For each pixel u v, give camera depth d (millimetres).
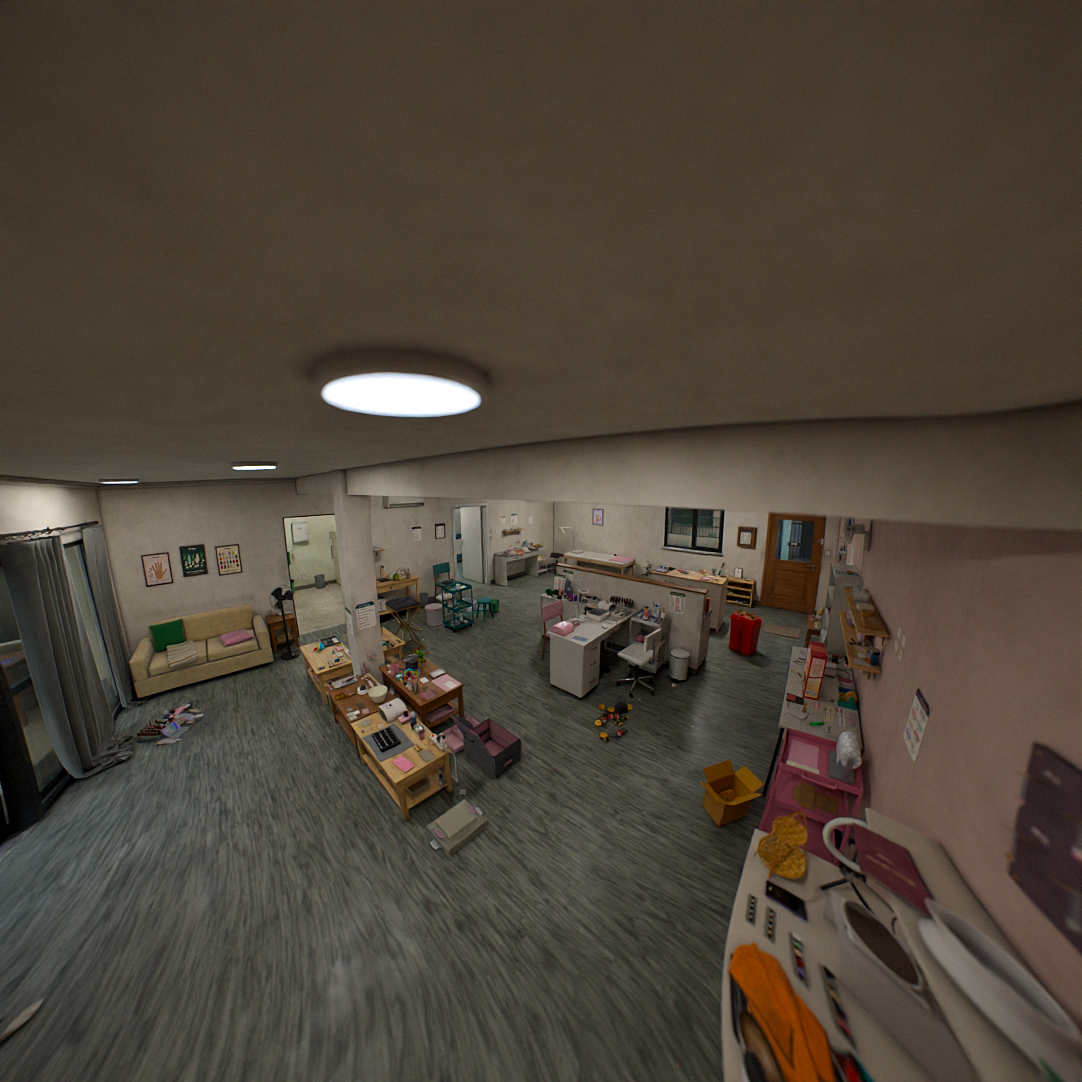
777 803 1855
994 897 803
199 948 1403
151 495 3600
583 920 1555
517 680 4271
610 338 411
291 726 3132
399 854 1939
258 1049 1179
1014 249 194
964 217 169
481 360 489
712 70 109
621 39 102
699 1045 1147
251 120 124
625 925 1515
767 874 1194
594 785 2615
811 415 772
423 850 1990
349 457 2021
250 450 1376
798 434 857
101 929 1512
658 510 8040
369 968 1322
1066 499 528
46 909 1618
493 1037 1154
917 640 1369
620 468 1254
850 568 3483
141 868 1696
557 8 96
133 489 3442
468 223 206
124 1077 1205
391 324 357
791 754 1933
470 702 3793
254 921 1470
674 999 1234
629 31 100
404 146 140
